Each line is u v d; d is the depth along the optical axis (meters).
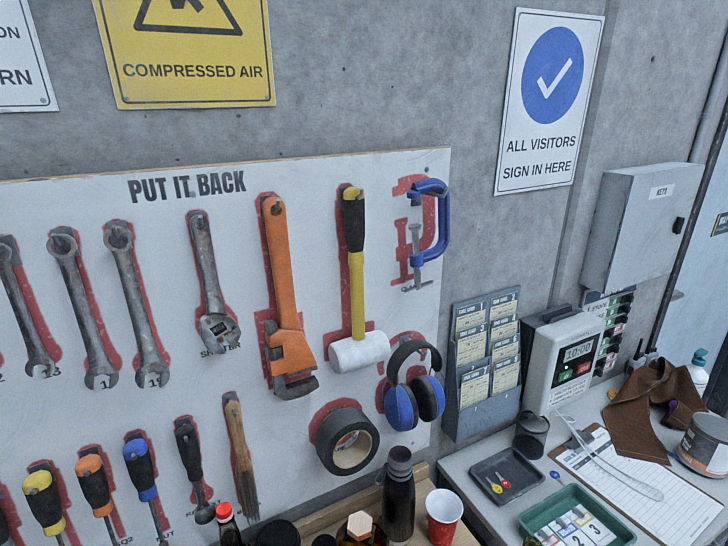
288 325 0.634
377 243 0.711
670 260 1.143
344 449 0.813
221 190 0.560
